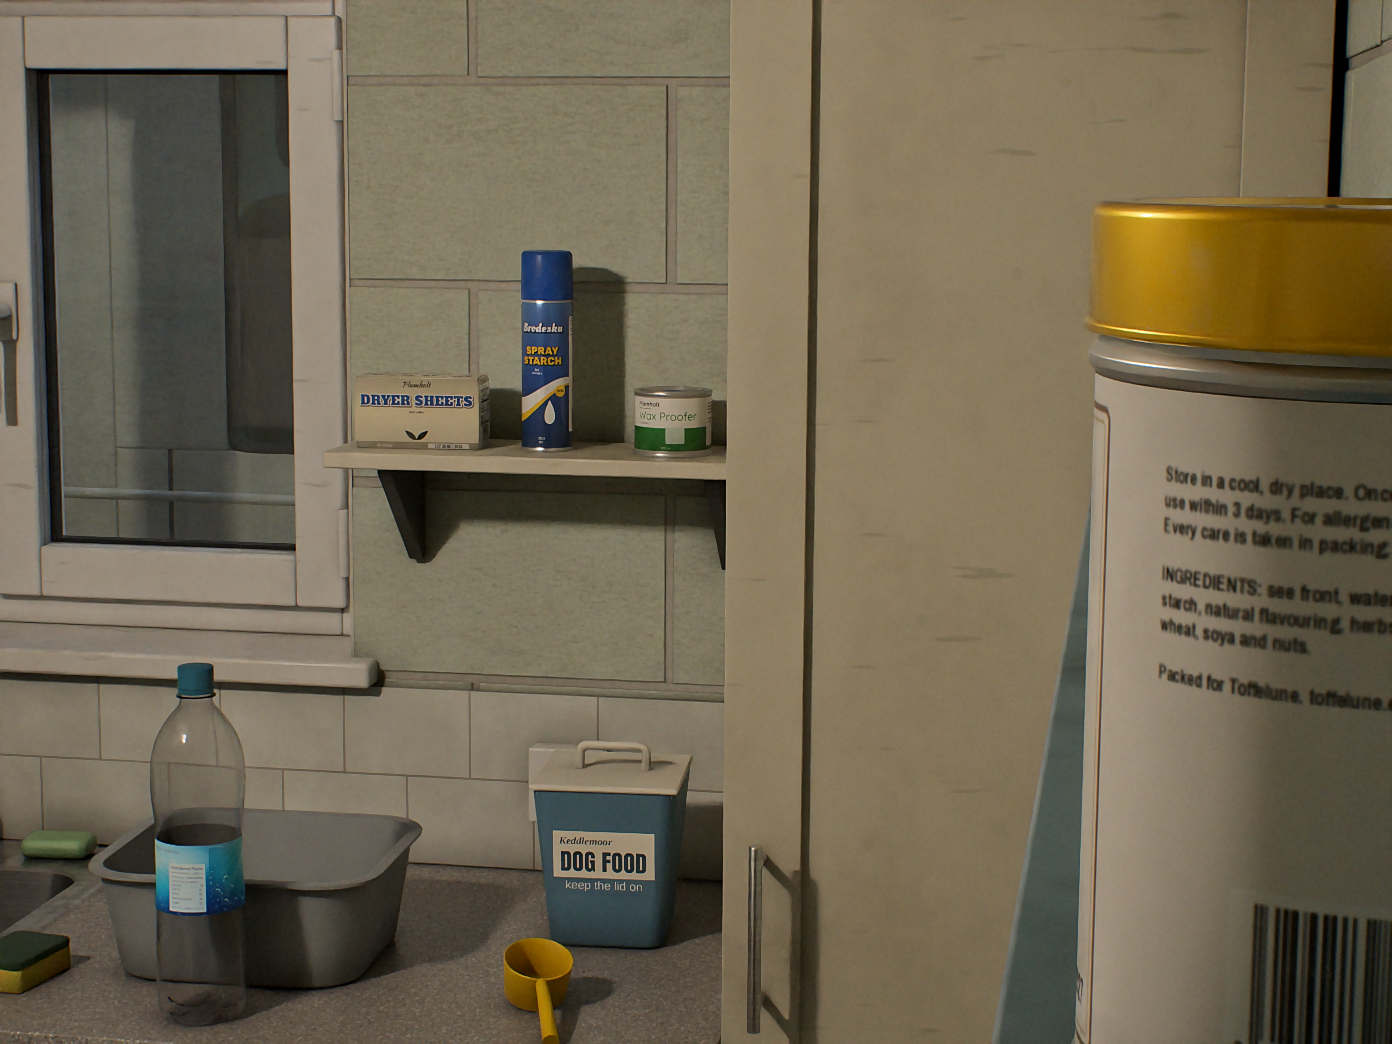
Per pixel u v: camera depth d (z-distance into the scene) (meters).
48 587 3.073
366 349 2.862
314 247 2.952
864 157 2.141
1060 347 2.135
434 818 2.921
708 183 2.766
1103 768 0.350
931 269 2.145
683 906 2.776
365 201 2.837
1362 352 0.311
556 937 2.632
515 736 2.889
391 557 2.893
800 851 2.231
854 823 2.227
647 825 2.590
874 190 2.144
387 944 2.628
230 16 2.931
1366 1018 0.324
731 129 2.150
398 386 2.739
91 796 2.994
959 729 2.198
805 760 2.226
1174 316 0.327
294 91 2.929
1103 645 0.350
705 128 2.757
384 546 2.892
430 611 2.894
